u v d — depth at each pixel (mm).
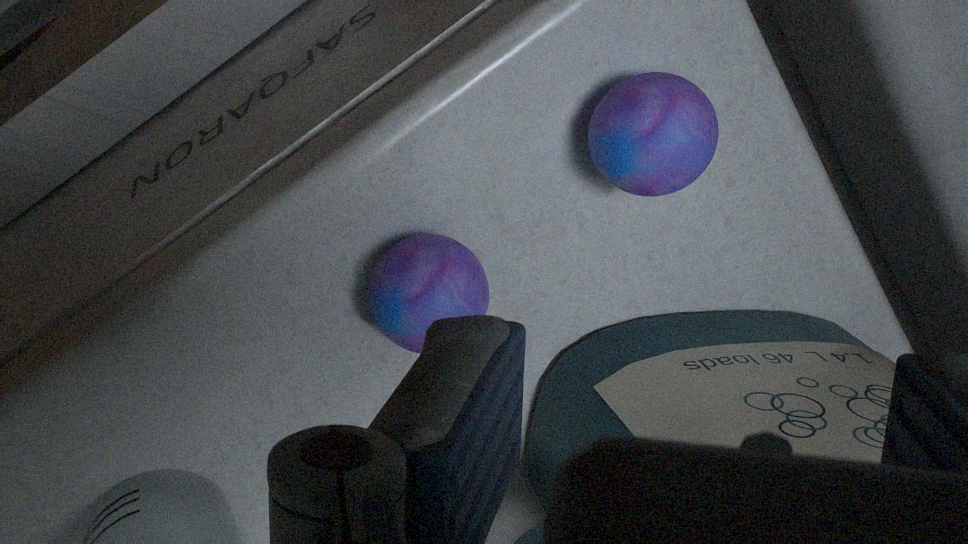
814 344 348
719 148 345
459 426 122
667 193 314
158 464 349
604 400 333
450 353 140
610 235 350
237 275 328
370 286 320
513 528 391
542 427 360
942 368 133
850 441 295
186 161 397
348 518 105
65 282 376
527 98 324
